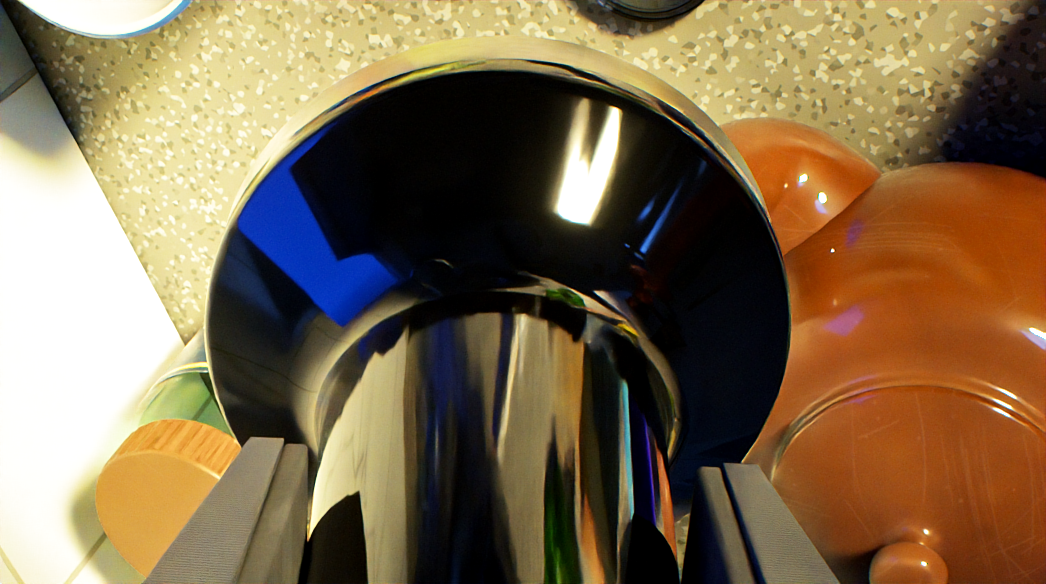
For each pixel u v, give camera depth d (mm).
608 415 119
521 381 119
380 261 135
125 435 584
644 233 133
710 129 138
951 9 406
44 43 548
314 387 142
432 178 133
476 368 120
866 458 382
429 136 133
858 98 434
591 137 131
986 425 366
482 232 132
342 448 123
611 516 109
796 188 403
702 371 140
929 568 369
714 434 147
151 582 97
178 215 575
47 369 551
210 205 565
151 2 425
